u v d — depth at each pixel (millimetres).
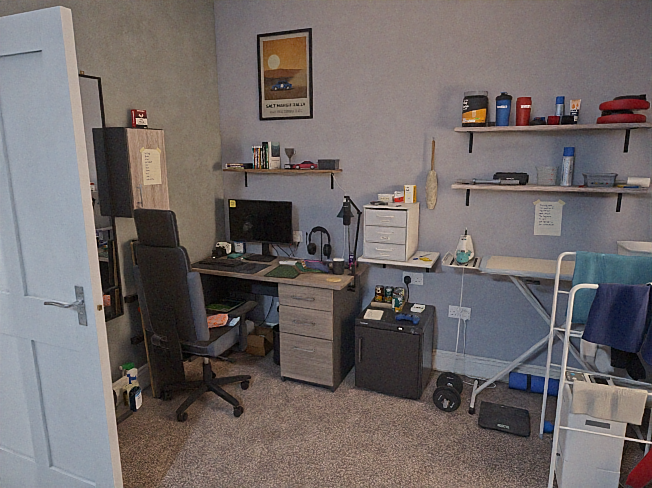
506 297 2943
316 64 3158
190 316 2384
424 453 2325
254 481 2136
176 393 2921
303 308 2864
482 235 2930
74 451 1820
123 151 2556
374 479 2144
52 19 1415
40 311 1715
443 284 3092
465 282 3030
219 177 3608
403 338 2743
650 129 2474
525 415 2611
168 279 2354
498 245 2902
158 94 2935
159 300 2431
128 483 2129
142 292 2469
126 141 2549
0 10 2018
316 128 3247
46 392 1820
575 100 2543
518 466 2225
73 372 1727
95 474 1769
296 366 2968
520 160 2759
